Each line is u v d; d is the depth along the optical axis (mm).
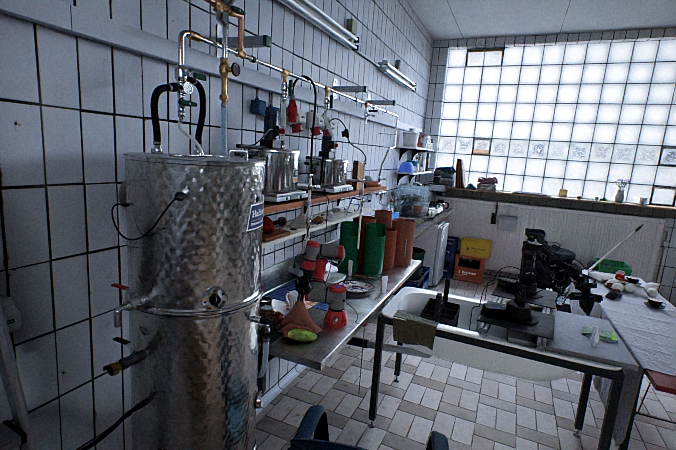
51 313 1368
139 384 1401
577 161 5491
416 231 3947
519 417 2786
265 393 2776
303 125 2748
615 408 1987
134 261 1331
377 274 3123
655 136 5113
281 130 2065
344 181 2747
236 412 1482
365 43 3553
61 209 1350
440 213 5337
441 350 2387
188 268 1285
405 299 2781
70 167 1358
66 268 1393
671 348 2244
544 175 5673
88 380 1529
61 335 1410
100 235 1491
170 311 1303
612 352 2079
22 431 1098
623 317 2658
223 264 1330
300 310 2013
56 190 1328
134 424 1463
